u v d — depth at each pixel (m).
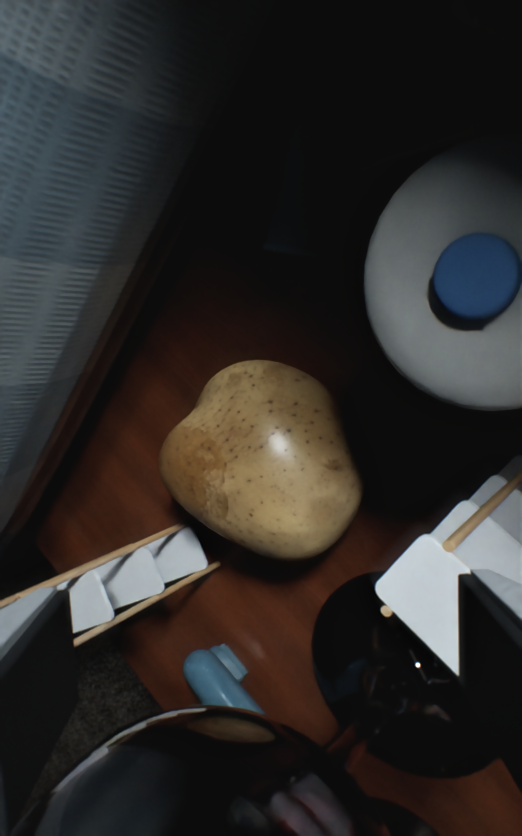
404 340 0.168
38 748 0.092
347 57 0.265
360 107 0.266
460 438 0.268
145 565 0.310
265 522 0.258
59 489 0.408
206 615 0.360
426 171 0.162
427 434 0.275
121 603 0.323
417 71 0.252
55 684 0.100
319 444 0.257
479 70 0.240
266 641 0.341
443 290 0.155
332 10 0.265
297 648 0.331
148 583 0.311
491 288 0.149
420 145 0.253
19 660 0.086
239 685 0.333
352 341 0.286
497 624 0.089
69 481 0.401
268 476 0.254
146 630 0.388
